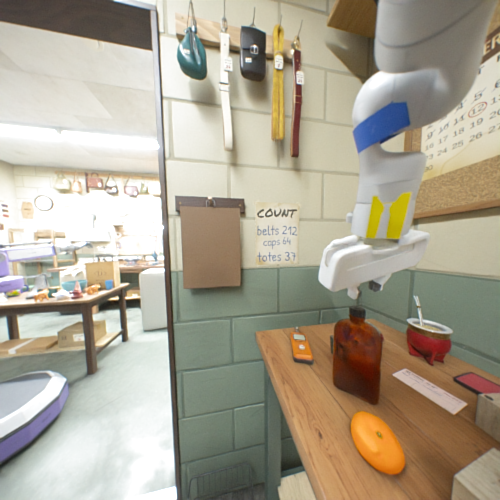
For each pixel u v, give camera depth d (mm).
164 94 570
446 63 127
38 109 1775
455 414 316
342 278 254
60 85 1518
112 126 2034
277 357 485
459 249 466
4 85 1512
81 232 2917
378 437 245
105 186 3096
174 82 573
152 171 3232
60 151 2537
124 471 815
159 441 939
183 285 580
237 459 733
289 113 658
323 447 267
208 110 602
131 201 3291
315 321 754
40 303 1298
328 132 696
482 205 412
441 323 509
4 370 1510
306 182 696
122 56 1296
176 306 632
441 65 129
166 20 557
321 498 221
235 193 643
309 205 706
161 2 549
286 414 338
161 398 1209
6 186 2802
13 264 2671
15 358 1675
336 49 676
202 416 686
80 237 2919
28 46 1225
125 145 2411
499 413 270
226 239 596
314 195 707
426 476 232
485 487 180
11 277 966
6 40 1188
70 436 970
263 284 693
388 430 253
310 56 657
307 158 687
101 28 578
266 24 617
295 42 601
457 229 470
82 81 1485
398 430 290
